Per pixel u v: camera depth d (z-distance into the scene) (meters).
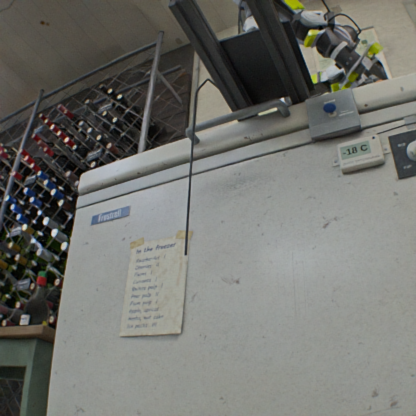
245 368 0.724
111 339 0.883
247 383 0.708
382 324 0.651
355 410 0.604
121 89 2.425
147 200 1.028
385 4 1.939
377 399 0.596
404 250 0.691
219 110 2.090
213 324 0.794
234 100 0.966
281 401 0.666
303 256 0.777
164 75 2.312
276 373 0.694
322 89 1.408
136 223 1.009
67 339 0.939
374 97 0.854
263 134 0.953
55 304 1.566
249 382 0.708
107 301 0.937
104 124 2.127
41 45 2.494
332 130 0.849
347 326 0.678
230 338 0.765
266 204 0.868
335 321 0.692
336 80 1.334
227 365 0.741
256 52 0.886
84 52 2.562
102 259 1.005
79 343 0.917
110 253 1.002
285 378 0.683
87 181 1.157
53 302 1.646
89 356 0.888
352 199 0.783
